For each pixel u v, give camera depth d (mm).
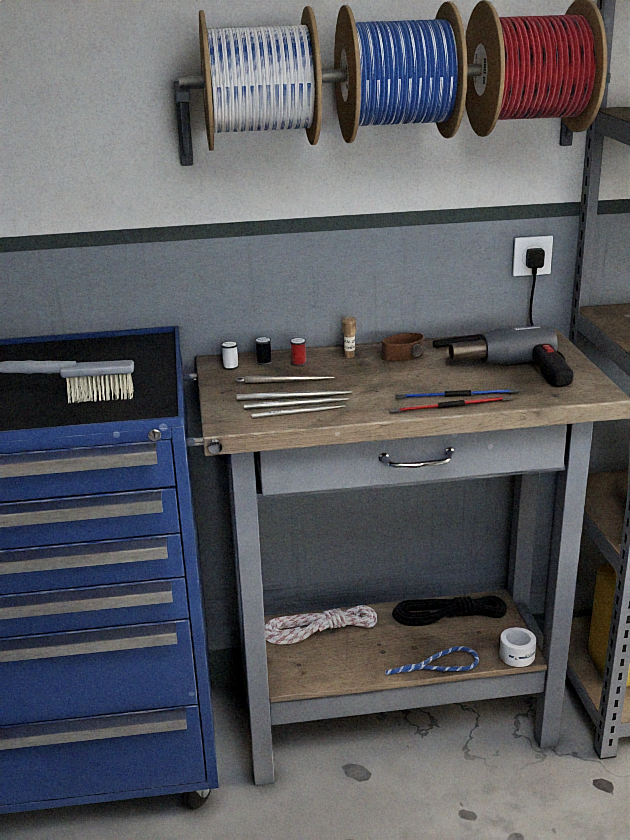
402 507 2338
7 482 1662
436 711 2393
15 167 1887
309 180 1977
